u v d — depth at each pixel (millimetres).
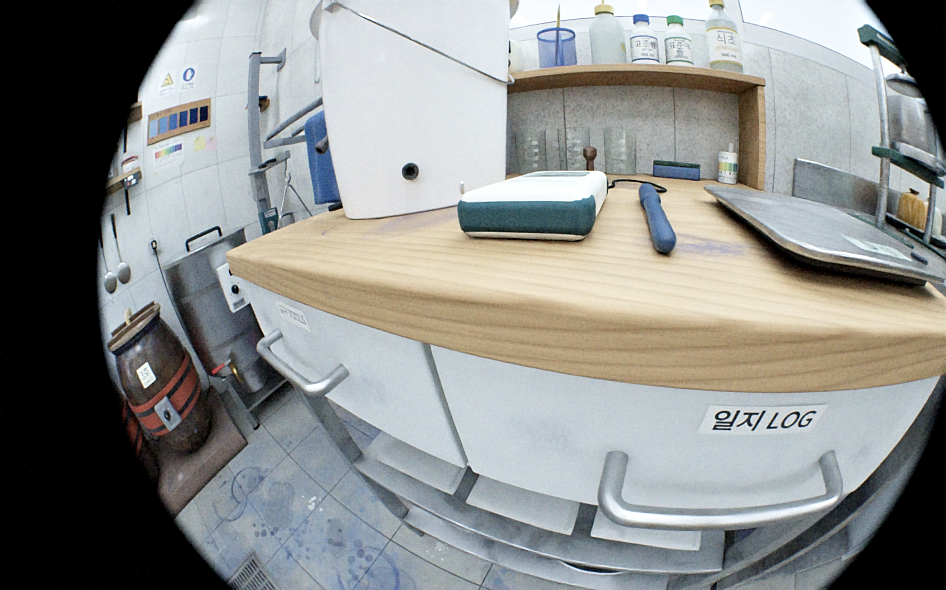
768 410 93
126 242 362
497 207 155
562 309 97
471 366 140
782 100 410
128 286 386
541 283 111
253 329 853
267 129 1027
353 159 246
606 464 127
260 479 603
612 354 96
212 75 631
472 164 284
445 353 143
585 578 386
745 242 146
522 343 108
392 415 203
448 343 123
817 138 403
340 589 347
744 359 79
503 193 155
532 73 481
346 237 211
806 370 71
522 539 308
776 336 72
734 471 112
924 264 54
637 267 120
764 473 106
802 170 440
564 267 124
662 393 108
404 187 259
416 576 460
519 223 154
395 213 269
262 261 183
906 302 58
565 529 318
